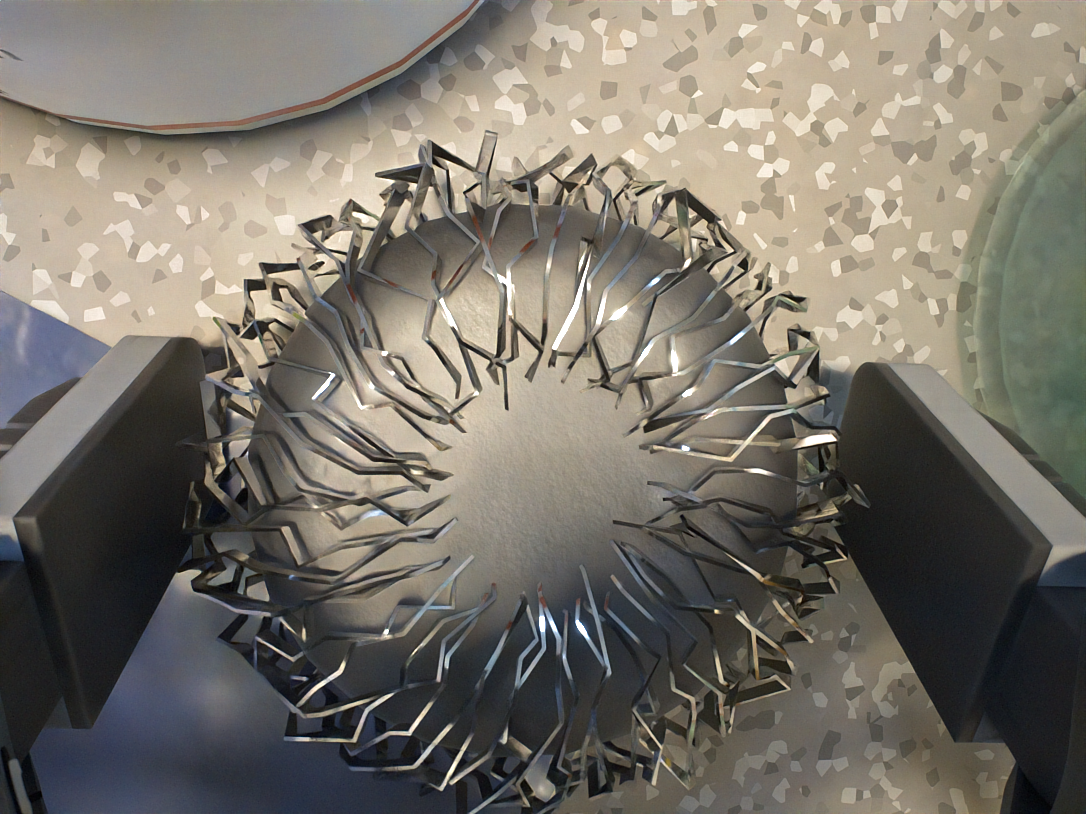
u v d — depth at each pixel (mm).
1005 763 126
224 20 70
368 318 79
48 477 67
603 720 86
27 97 89
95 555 73
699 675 83
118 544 77
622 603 85
